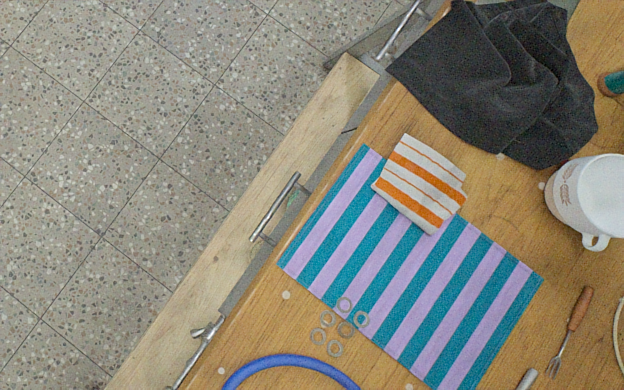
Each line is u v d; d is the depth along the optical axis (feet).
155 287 5.160
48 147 5.382
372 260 2.641
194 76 5.517
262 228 2.992
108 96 5.475
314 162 4.848
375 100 3.136
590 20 2.875
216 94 5.487
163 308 4.627
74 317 5.108
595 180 2.674
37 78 5.502
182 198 5.306
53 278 5.168
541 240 2.677
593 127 2.731
